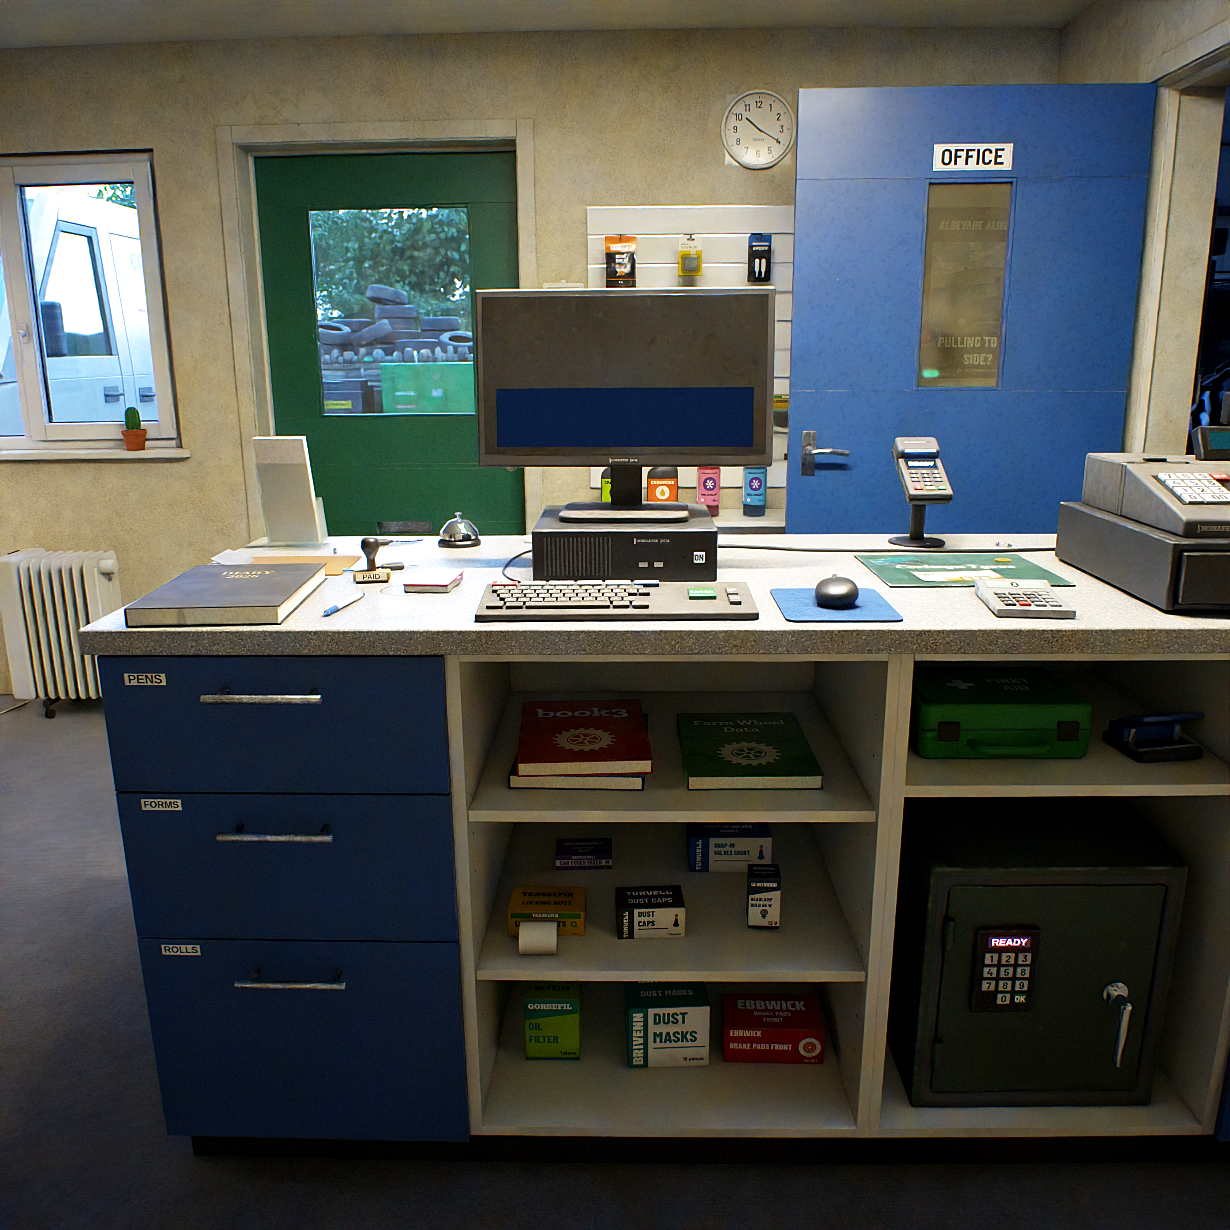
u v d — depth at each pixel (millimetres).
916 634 1411
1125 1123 1646
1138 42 2940
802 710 1952
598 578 1683
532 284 3721
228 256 3719
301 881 1539
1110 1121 1651
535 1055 1819
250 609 1450
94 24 3343
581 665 2062
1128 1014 1582
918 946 1650
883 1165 1712
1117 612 1483
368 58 3554
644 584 1566
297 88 3583
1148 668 1828
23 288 3805
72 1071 1948
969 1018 1647
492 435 1762
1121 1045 1597
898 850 1525
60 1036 2050
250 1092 1636
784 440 3834
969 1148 1702
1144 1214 1597
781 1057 1802
